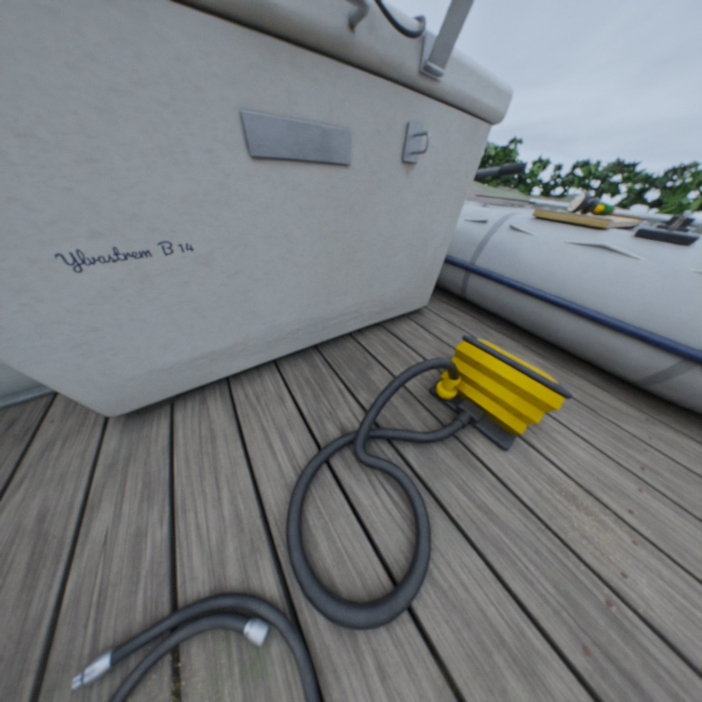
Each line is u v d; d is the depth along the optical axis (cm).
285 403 42.9
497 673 18.8
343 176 31.1
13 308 20.2
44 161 16.2
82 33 13.8
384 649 19.8
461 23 23.2
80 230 19.8
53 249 19.5
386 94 27.0
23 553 22.9
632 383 48.1
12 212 16.8
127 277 24.3
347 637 20.3
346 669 18.7
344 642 20.0
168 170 20.8
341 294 47.2
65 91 14.8
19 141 15.0
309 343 51.6
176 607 21.7
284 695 17.4
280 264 34.8
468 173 44.3
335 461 34.7
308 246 35.5
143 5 14.4
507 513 29.6
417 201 41.9
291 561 23.5
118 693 16.1
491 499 31.1
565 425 42.0
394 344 60.0
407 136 31.8
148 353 31.3
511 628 21.1
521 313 60.8
